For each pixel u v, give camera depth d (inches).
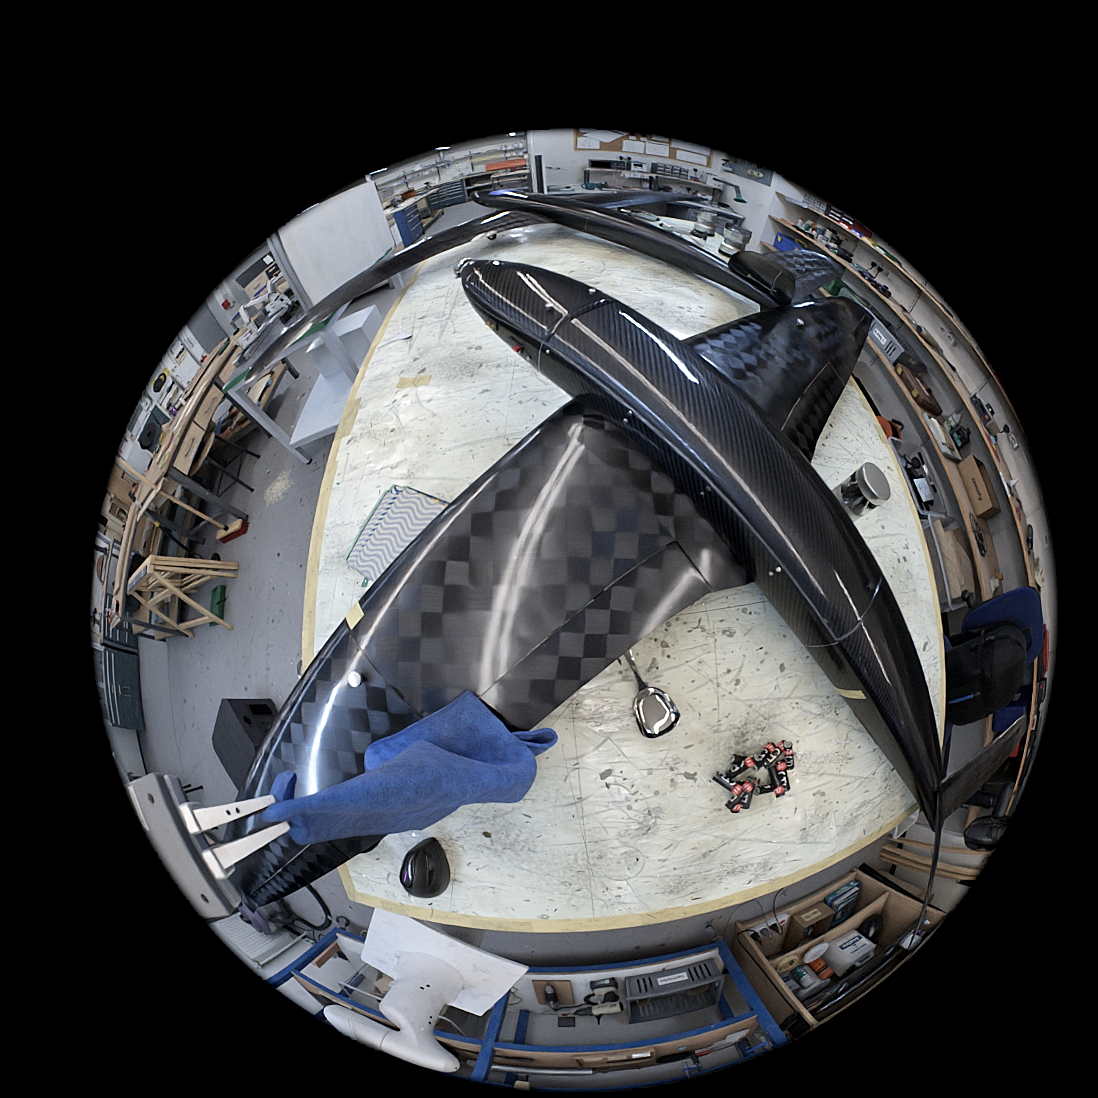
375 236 24.45
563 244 26.68
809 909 37.49
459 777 9.07
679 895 15.34
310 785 11.31
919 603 18.17
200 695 49.17
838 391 16.52
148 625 34.32
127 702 34.43
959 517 40.25
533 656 13.12
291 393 64.18
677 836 16.13
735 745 16.99
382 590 12.75
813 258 15.01
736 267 18.77
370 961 16.05
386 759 11.72
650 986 32.63
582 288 12.11
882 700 12.28
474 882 15.65
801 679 17.52
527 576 13.05
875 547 18.94
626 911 15.22
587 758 17.04
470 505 13.33
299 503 56.62
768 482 11.82
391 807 7.13
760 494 11.90
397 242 58.51
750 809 16.26
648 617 14.03
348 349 47.33
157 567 27.37
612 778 16.83
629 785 16.74
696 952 35.08
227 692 49.56
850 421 21.06
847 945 21.47
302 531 55.39
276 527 55.87
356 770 11.77
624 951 41.09
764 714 17.24
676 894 15.37
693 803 16.47
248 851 3.47
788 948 34.01
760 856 15.62
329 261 19.16
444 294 24.40
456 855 15.98
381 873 15.54
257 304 68.43
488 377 21.40
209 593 53.77
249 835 3.79
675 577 14.11
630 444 13.82
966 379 18.91
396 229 52.68
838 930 25.92
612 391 12.47
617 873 15.77
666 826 16.26
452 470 19.95
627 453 13.75
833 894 37.76
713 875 15.53
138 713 41.71
